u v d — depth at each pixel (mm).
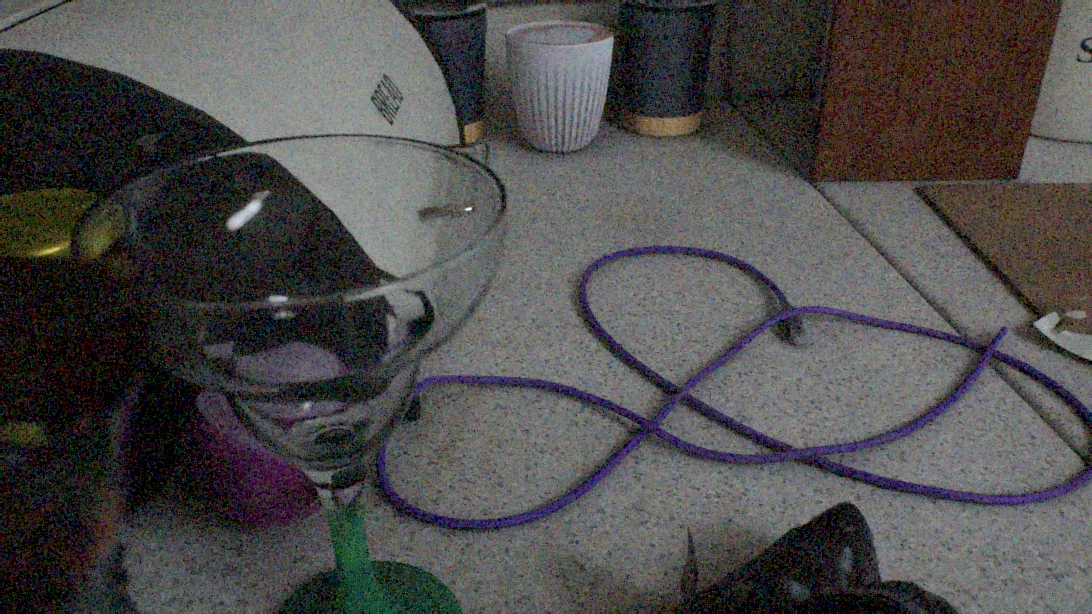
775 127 828
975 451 419
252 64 444
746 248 608
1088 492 394
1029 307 536
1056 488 390
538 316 530
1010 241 606
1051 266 574
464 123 778
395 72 600
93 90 357
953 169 708
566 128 746
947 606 290
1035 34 657
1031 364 483
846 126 689
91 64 371
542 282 567
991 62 667
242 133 386
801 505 388
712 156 762
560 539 371
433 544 369
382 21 647
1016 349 496
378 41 610
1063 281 556
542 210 665
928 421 436
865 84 673
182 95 381
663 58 765
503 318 528
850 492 395
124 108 361
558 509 383
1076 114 778
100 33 404
